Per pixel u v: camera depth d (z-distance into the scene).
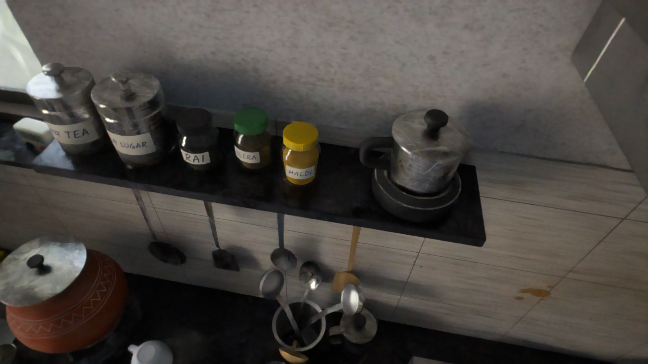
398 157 0.482
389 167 0.516
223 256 0.904
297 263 0.920
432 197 0.507
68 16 0.542
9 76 0.842
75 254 0.826
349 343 0.927
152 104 0.505
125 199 0.845
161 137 0.543
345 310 0.870
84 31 0.555
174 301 1.073
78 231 0.993
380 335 1.036
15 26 0.743
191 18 0.512
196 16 0.509
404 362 0.990
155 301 1.070
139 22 0.529
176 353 0.977
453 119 0.499
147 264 1.065
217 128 0.632
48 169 0.556
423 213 0.501
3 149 0.814
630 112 0.339
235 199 0.532
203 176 0.555
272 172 0.568
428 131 0.470
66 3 0.527
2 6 0.715
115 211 0.889
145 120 0.508
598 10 0.416
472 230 0.512
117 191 0.828
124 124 0.500
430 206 0.498
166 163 0.570
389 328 1.050
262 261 0.942
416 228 0.511
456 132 0.474
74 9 0.532
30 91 0.502
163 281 1.113
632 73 0.345
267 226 0.827
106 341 0.989
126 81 0.492
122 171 0.554
